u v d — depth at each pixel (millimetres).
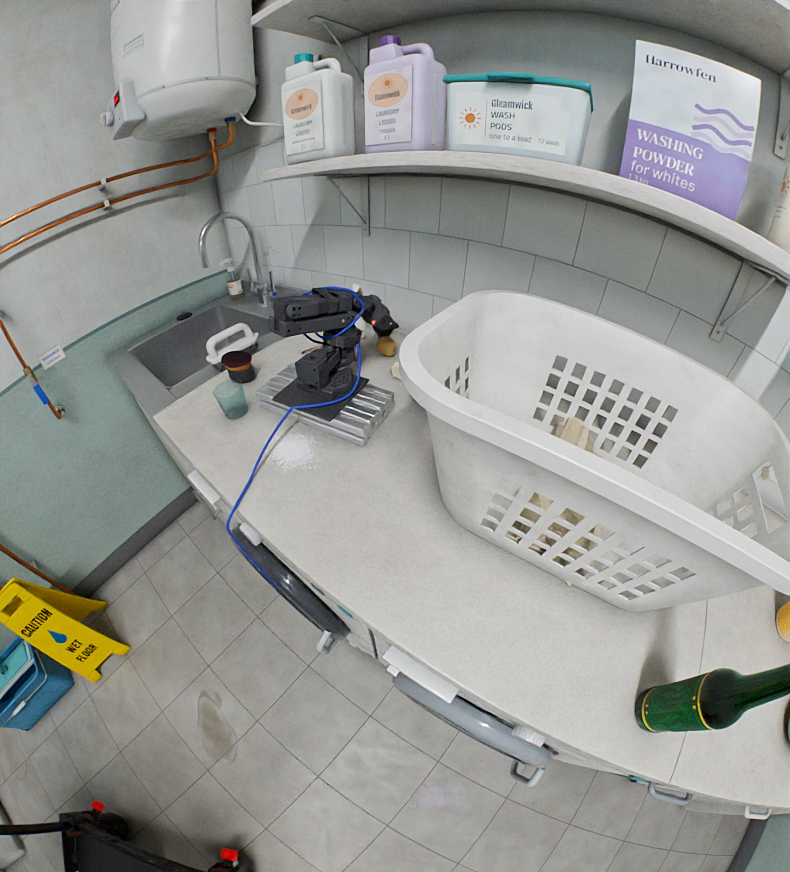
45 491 801
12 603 575
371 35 327
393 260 712
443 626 331
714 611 285
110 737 665
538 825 532
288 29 276
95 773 529
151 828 442
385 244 694
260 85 516
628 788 544
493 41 257
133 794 524
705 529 147
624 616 313
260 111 583
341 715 880
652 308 421
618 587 289
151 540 1338
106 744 637
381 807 642
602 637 300
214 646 1025
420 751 786
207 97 392
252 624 1106
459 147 307
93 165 493
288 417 590
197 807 562
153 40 214
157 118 383
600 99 250
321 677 977
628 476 182
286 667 996
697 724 138
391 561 391
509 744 392
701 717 136
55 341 679
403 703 913
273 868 437
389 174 567
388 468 501
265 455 521
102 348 838
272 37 385
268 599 1186
